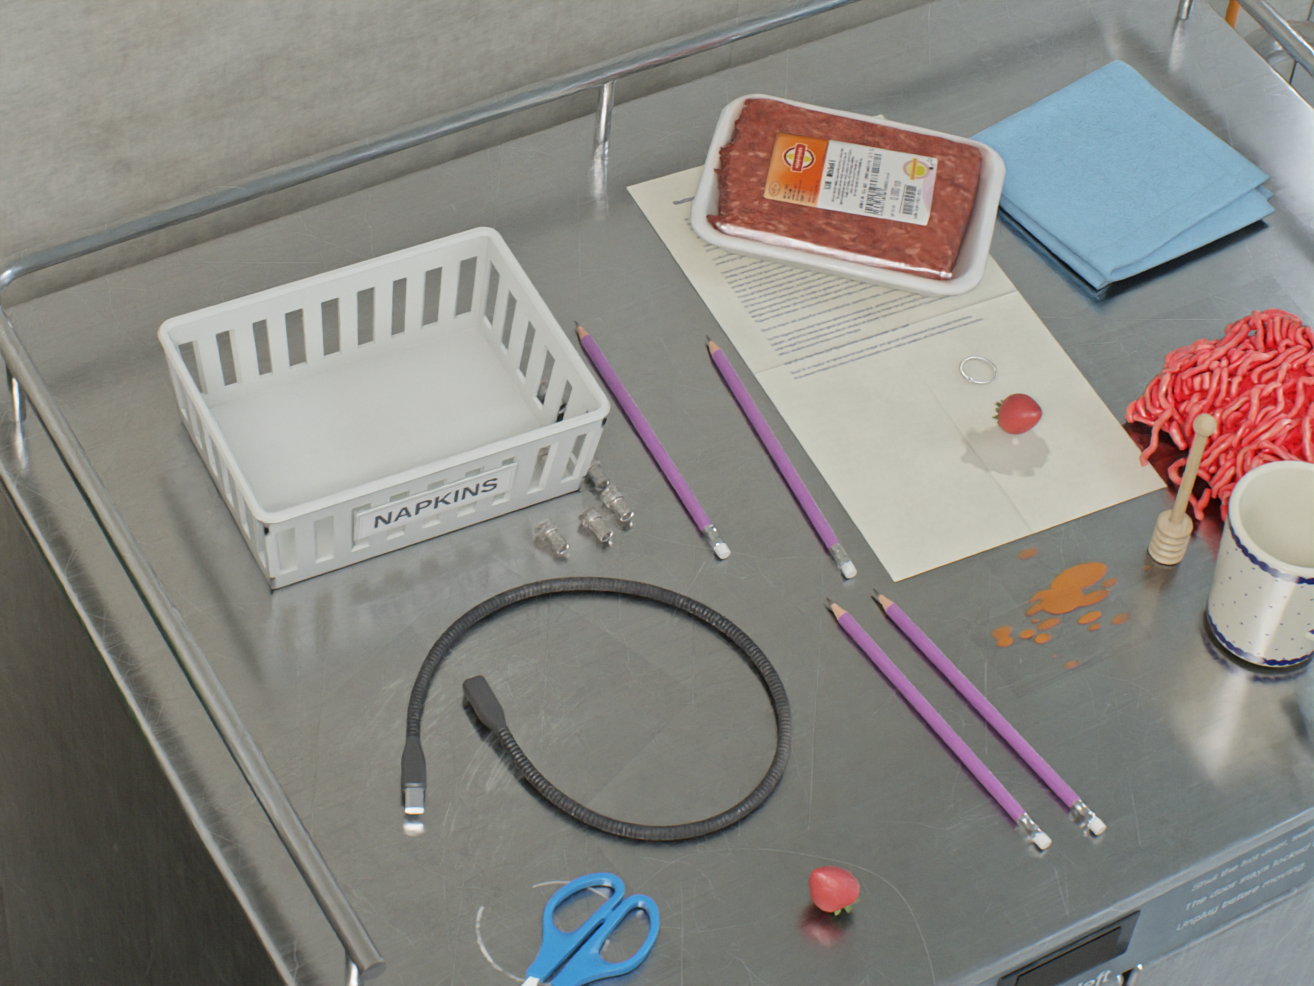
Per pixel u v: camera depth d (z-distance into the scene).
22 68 1.828
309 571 1.688
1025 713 1.656
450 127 1.866
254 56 1.916
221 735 1.550
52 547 1.700
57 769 1.882
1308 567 1.705
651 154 1.943
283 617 1.676
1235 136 1.985
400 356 1.808
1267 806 1.620
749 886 1.571
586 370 1.714
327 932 1.539
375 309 1.784
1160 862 1.592
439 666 1.658
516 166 1.929
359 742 1.621
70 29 1.826
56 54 1.834
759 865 1.580
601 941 1.537
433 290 1.851
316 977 1.520
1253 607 1.651
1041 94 2.003
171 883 1.699
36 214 1.914
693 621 1.689
